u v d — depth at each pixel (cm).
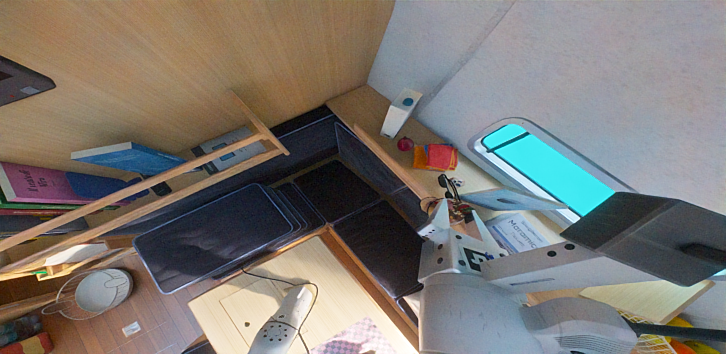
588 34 31.7
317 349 68.8
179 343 130.0
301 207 112.0
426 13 45.9
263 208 80.1
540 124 46.3
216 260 74.6
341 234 108.4
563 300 10.6
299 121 72.0
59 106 35.6
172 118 49.0
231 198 81.2
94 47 30.8
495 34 40.0
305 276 75.2
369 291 139.9
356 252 106.1
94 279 139.2
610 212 9.1
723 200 35.2
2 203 36.8
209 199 89.1
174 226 77.9
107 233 74.4
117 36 30.9
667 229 7.8
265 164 83.4
